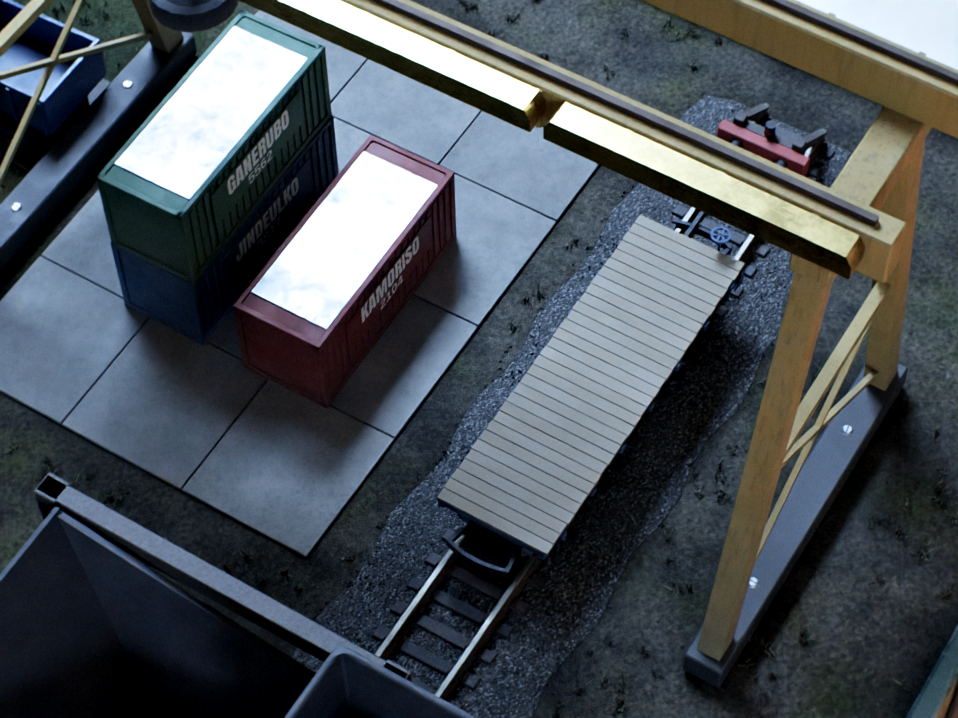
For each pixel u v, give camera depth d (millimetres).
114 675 850
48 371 1183
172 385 1177
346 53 1301
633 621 1101
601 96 888
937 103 900
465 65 902
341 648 739
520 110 890
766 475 973
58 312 1204
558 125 884
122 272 1180
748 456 972
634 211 1234
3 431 1165
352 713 774
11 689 816
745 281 1204
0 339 1195
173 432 1161
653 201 1236
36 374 1182
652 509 1133
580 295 1203
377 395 1172
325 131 1205
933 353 1185
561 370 1131
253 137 1134
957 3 1656
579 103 891
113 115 1257
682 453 1150
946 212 1236
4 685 814
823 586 1110
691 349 1178
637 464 1142
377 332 1186
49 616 826
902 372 1157
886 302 1064
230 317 1200
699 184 868
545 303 1205
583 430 1112
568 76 894
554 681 1084
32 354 1189
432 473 1147
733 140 1223
